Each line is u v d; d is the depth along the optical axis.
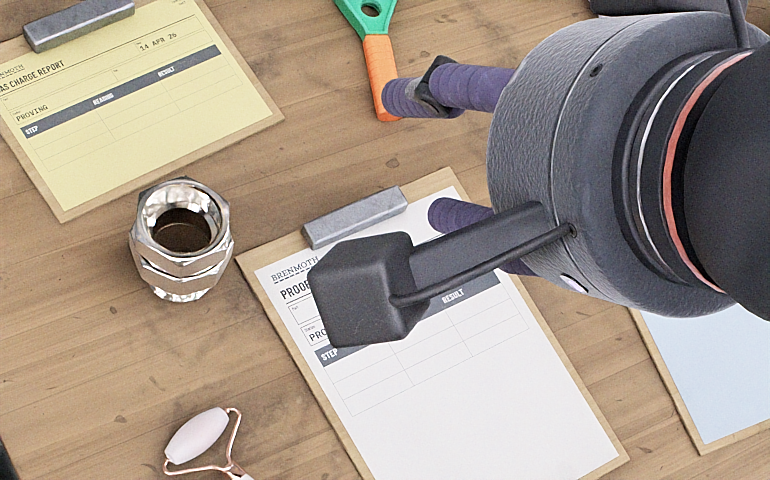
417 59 0.830
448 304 0.779
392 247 0.321
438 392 0.759
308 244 0.763
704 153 0.274
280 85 0.796
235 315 0.742
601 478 0.776
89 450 0.695
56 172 0.734
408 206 0.792
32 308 0.710
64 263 0.723
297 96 0.797
